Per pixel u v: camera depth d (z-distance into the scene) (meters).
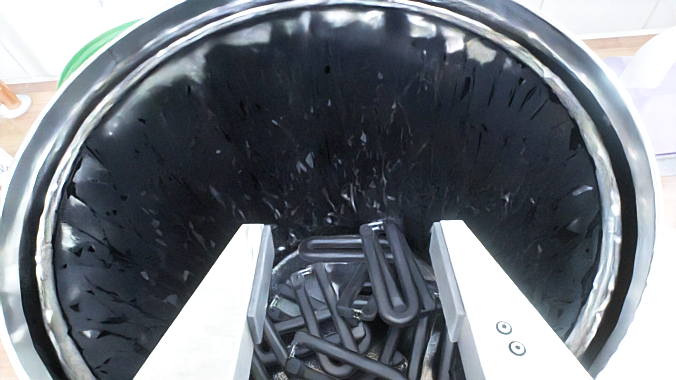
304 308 0.391
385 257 0.399
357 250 0.419
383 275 0.384
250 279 0.113
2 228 0.164
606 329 0.144
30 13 0.590
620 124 0.170
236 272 0.115
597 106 0.186
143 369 0.093
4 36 0.620
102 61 0.218
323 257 0.418
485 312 0.102
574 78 0.196
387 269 0.387
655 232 0.137
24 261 0.171
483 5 0.222
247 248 0.122
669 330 0.397
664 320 0.402
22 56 0.649
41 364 0.142
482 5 0.222
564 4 0.580
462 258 0.116
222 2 0.246
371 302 0.372
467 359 0.103
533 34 0.208
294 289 0.405
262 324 0.115
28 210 0.183
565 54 0.195
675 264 0.430
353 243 0.436
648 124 0.453
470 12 0.231
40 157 0.192
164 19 0.234
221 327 0.101
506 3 0.211
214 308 0.106
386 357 0.370
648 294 0.126
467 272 0.112
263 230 0.128
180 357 0.095
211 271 0.115
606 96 0.177
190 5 0.238
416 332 0.363
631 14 0.593
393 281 0.379
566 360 0.092
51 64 0.662
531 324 0.099
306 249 0.426
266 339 0.375
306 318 0.386
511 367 0.091
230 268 0.116
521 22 0.210
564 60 0.197
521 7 0.206
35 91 0.670
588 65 0.184
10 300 0.151
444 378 0.339
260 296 0.113
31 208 0.185
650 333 0.397
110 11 0.588
